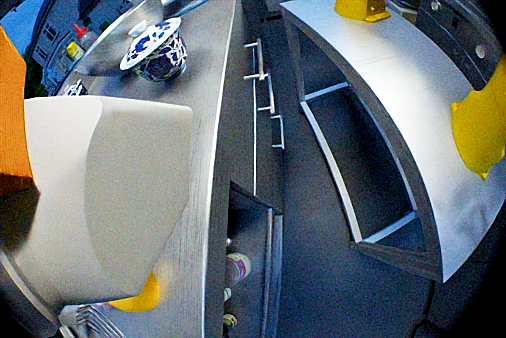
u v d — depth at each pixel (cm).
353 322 46.9
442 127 17.5
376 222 70.1
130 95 26.6
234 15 27.4
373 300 49.3
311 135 105.8
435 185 15.4
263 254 50.6
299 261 77.6
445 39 27.8
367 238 59.5
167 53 17.6
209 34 25.7
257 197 35.8
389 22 31.7
